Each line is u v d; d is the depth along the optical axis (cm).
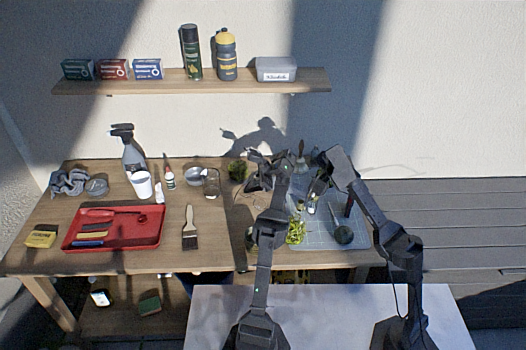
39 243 124.4
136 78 129.8
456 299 160.5
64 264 121.0
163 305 171.0
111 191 148.0
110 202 143.3
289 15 127.8
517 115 160.5
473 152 173.9
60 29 127.7
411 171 180.6
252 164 162.3
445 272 142.1
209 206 142.2
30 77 139.1
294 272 172.3
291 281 181.6
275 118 156.3
